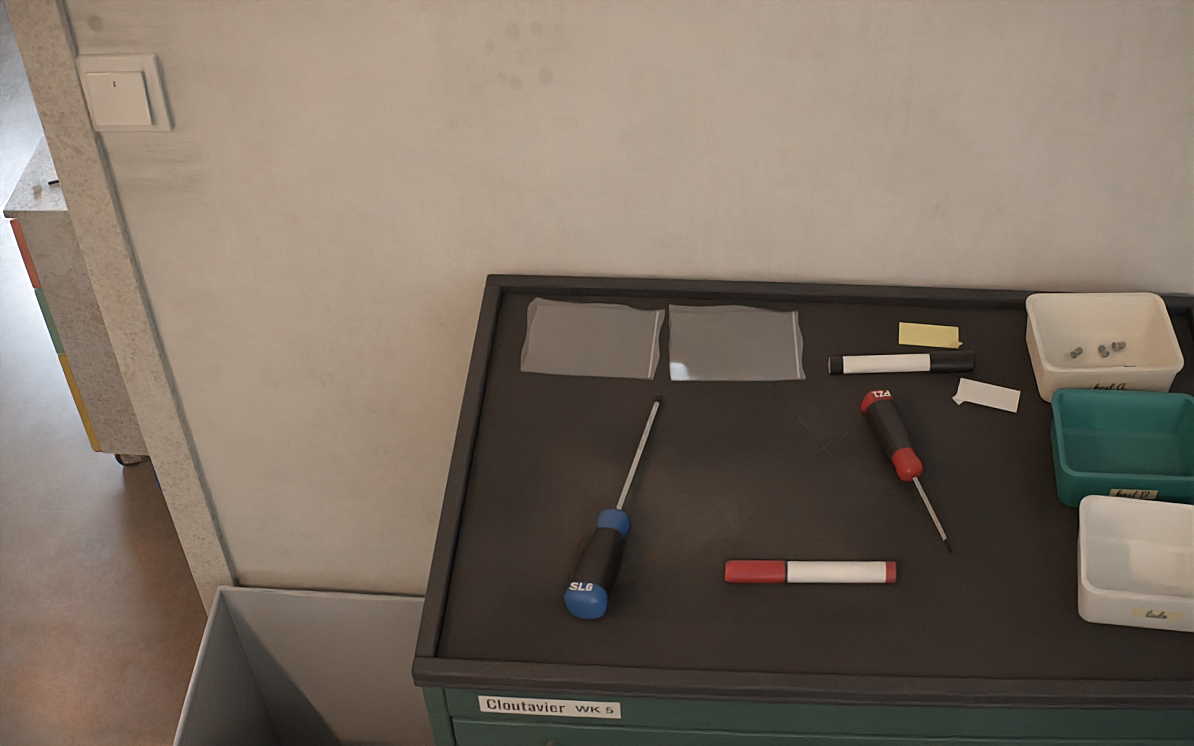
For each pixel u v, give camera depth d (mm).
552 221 1488
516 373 1437
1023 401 1397
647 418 1394
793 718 1213
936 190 1430
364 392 1671
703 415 1395
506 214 1486
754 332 1468
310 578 1911
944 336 1457
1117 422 1355
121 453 2492
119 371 2355
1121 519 1261
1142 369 1355
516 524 1312
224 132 1437
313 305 1586
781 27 1320
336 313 1592
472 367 1428
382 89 1393
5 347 2774
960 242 1472
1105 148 1382
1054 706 1176
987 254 1479
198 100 1412
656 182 1447
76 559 2424
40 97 1403
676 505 1323
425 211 1490
